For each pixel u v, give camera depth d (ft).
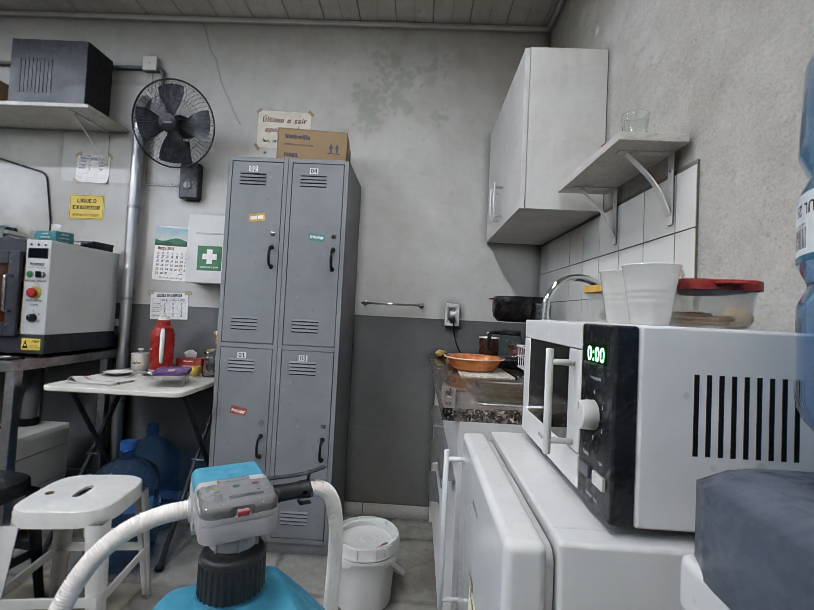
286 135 6.628
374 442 7.512
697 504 1.450
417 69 7.737
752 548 1.170
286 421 6.250
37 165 7.877
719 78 3.133
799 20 2.473
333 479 6.354
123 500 4.580
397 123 7.710
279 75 7.807
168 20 7.864
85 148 7.862
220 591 1.902
